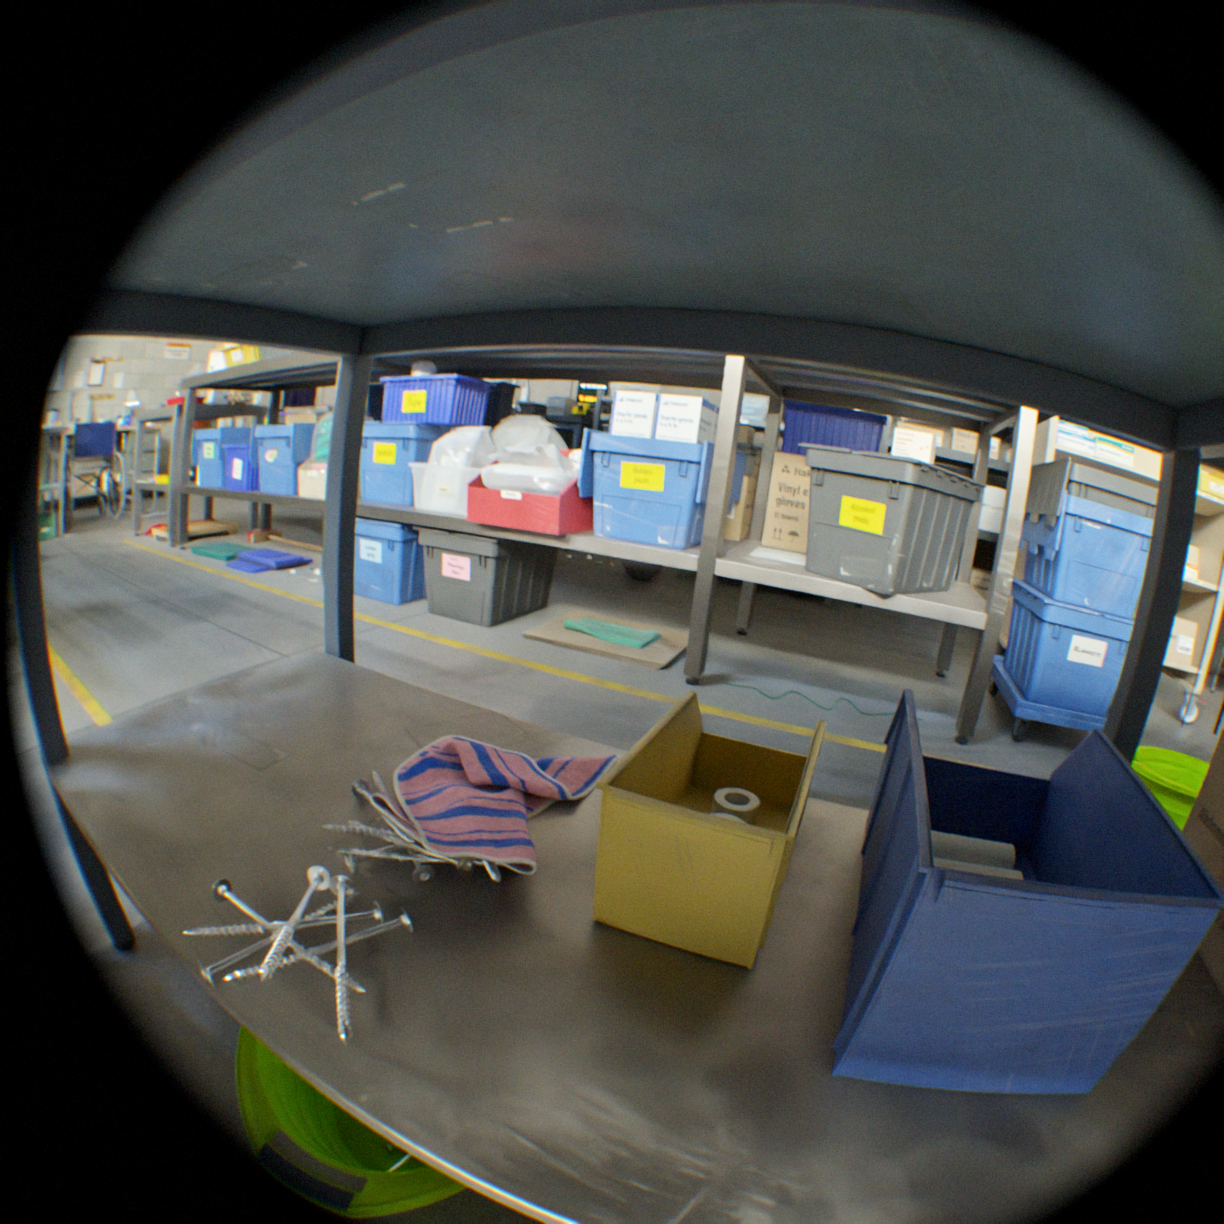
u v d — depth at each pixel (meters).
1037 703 1.723
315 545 3.279
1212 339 0.285
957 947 0.269
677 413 1.798
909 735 0.432
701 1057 0.323
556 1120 0.258
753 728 1.636
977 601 1.793
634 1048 0.324
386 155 0.251
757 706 1.799
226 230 0.306
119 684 1.116
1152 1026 0.309
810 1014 0.368
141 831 0.365
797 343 0.609
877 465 1.539
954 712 1.957
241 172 0.220
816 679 2.123
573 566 3.576
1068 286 0.321
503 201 0.346
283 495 2.305
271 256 0.396
